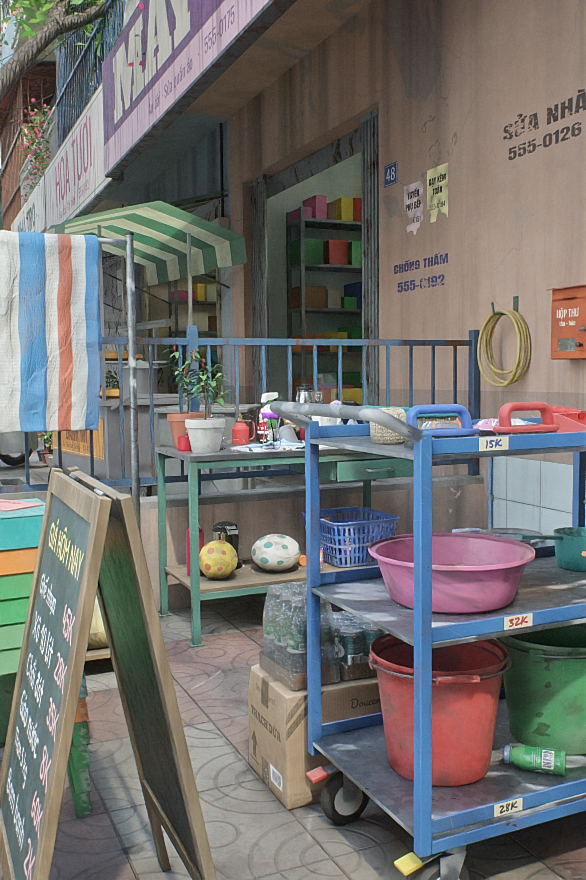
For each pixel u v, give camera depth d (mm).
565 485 3879
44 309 3350
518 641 1858
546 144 3923
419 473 1484
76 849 1870
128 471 5527
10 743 1633
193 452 3337
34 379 3357
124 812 2026
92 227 5874
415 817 1542
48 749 1319
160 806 1635
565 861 1803
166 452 3489
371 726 2025
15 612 1946
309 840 1896
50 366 3388
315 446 1899
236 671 2983
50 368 3389
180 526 3783
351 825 1957
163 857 1777
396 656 1918
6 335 3318
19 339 3333
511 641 1876
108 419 5434
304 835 1916
